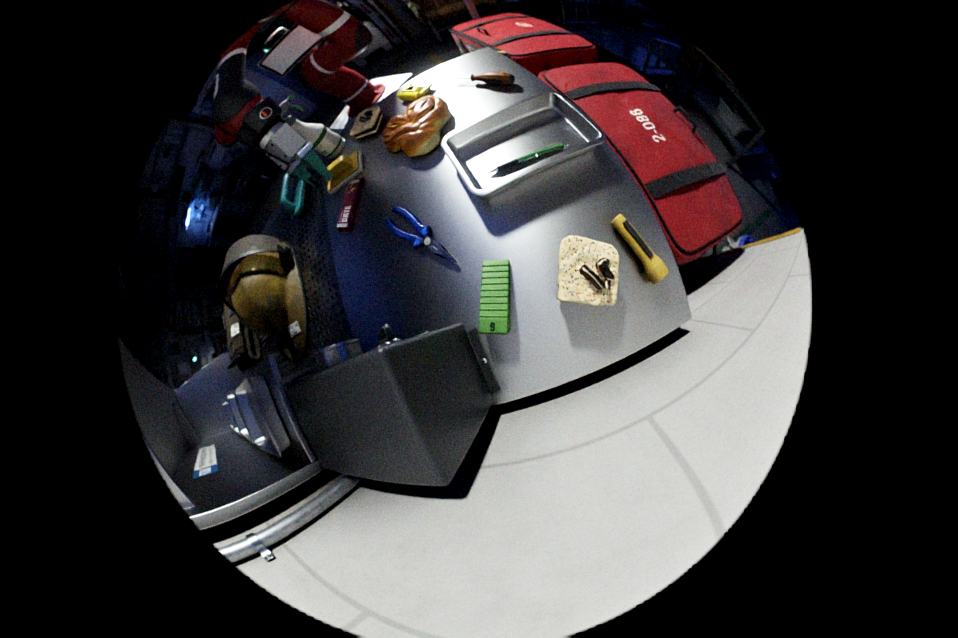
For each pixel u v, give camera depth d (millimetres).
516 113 268
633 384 211
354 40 218
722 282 246
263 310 383
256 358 556
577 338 271
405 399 147
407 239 338
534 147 275
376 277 374
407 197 352
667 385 160
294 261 468
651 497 60
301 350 462
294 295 448
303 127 298
